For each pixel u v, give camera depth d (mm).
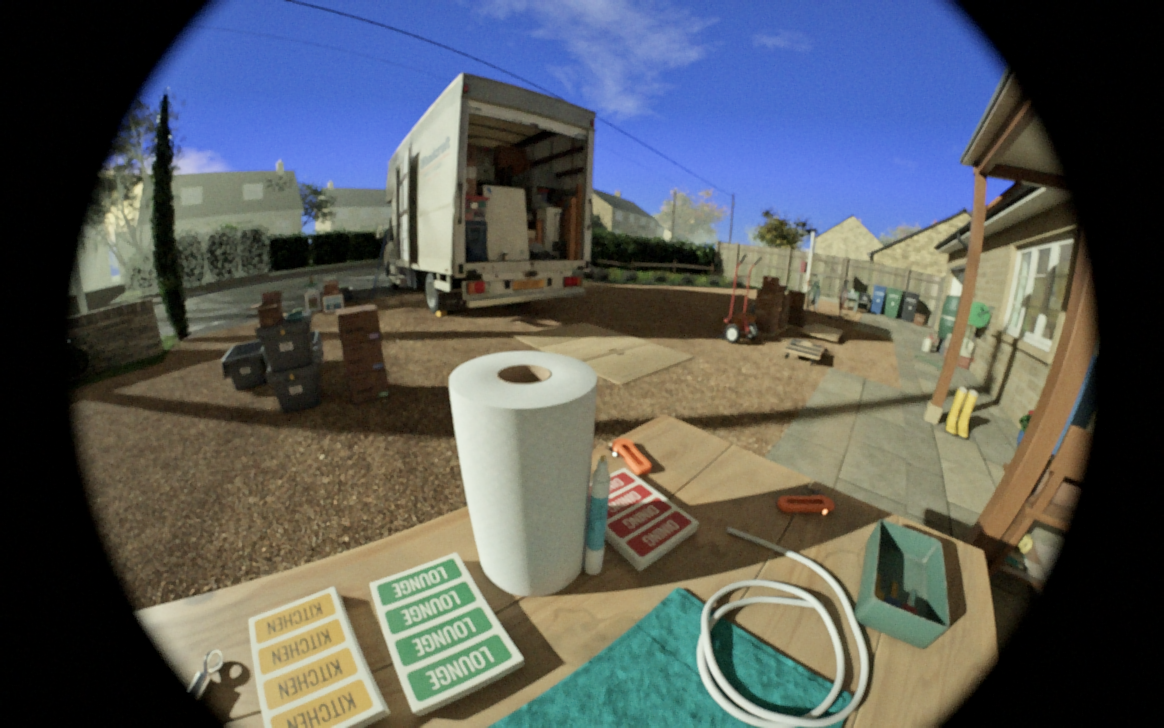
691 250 14260
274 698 121
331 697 142
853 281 10077
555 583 296
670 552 355
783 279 12259
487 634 235
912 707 117
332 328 4212
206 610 166
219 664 125
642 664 221
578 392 248
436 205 4070
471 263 3921
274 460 1403
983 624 152
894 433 1906
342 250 12969
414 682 177
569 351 3511
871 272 9469
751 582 296
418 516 1265
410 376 2715
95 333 1774
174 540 713
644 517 395
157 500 839
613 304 6527
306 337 1890
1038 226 1584
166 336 3577
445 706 172
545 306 6045
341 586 260
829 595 264
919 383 2910
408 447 1739
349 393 2306
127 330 2208
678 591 297
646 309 6181
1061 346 452
